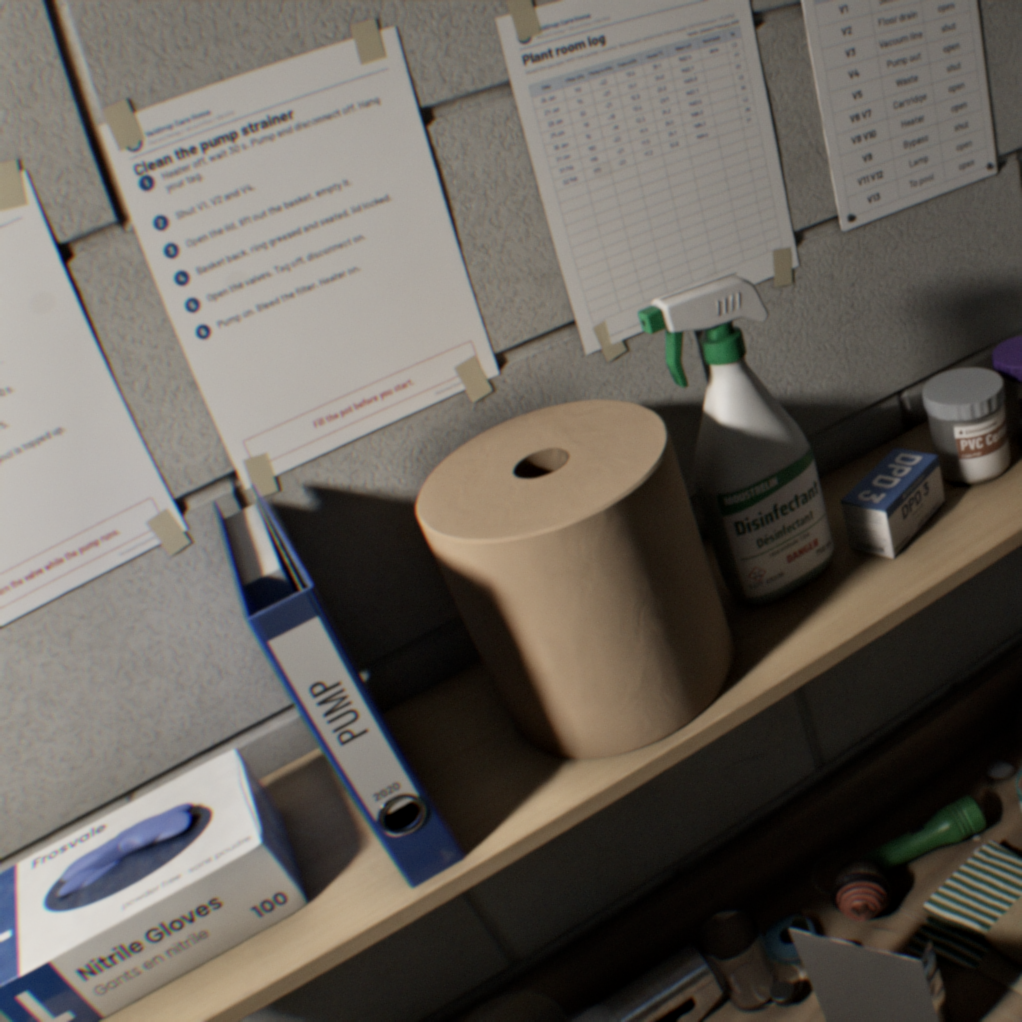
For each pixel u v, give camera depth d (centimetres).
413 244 73.0
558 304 82.4
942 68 100.3
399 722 79.8
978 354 116.0
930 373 111.6
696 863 110.0
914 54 97.6
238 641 71.5
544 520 66.3
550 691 71.2
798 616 86.8
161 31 56.7
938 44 99.1
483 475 72.7
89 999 53.0
